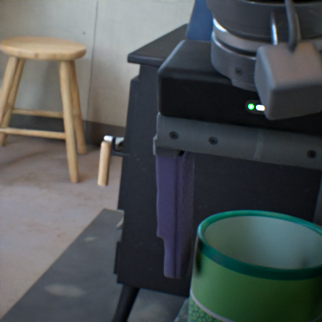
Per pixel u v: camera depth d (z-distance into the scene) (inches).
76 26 110.00
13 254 75.48
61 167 102.73
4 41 98.67
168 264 17.35
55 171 100.95
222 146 14.85
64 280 70.61
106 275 72.39
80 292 68.56
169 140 15.23
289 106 11.21
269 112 11.34
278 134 14.28
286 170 52.19
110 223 84.99
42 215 86.03
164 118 15.03
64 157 106.97
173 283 56.92
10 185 94.38
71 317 63.96
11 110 106.73
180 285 56.78
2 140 108.84
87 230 82.55
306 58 11.07
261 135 14.42
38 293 67.63
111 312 65.41
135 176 55.80
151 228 56.39
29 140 113.26
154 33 106.67
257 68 11.52
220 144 14.85
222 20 13.63
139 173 55.65
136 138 55.08
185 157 15.97
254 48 13.33
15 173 98.79
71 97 96.75
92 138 113.21
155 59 52.46
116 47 108.88
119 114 111.13
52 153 108.24
